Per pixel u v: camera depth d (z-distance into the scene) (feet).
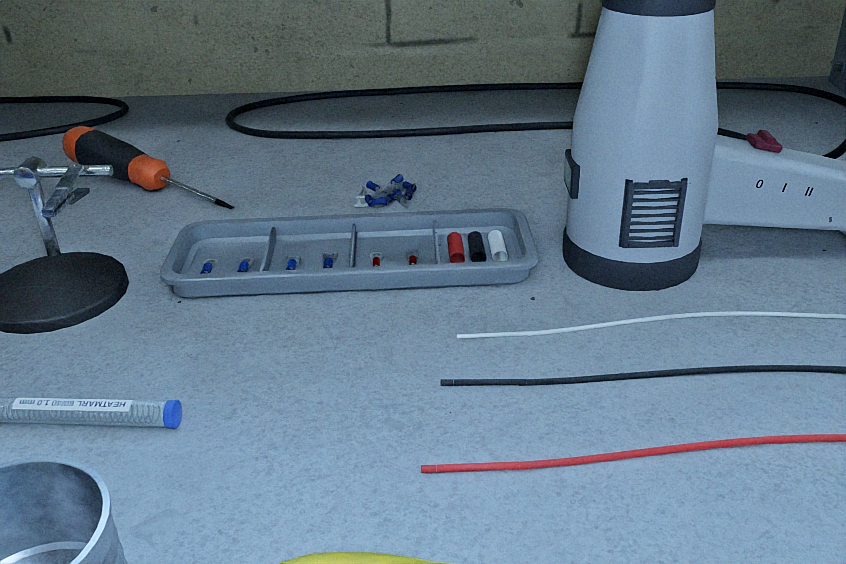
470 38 2.826
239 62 2.869
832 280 1.663
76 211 2.071
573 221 1.684
